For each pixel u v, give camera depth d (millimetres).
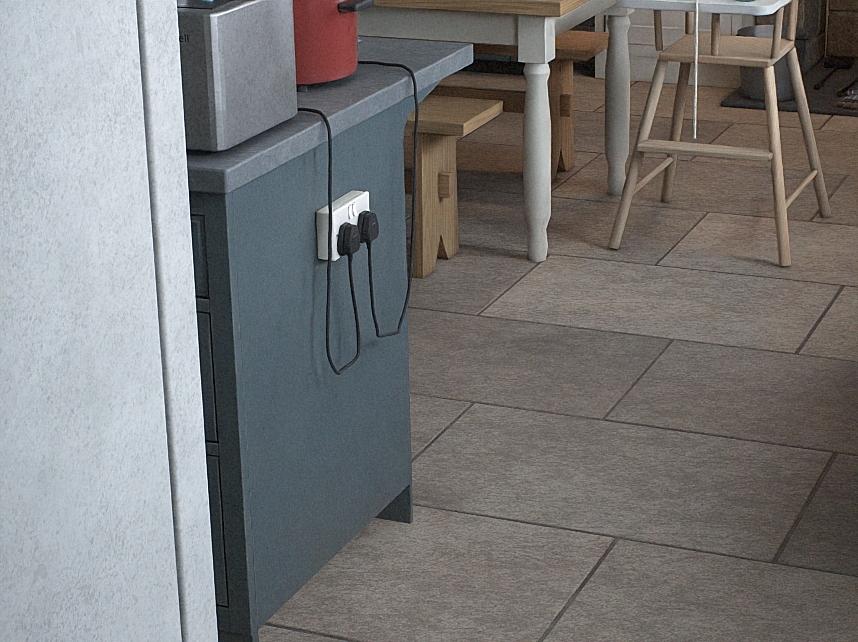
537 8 5156
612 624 3469
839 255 5466
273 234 3136
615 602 3547
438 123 5160
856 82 7433
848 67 7652
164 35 1833
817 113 7048
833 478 4040
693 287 5226
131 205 1810
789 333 4872
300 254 3235
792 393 4491
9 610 1698
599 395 4505
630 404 4449
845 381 4555
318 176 3264
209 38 2928
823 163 6403
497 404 4469
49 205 1685
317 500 3407
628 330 4917
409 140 6803
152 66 1820
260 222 3090
